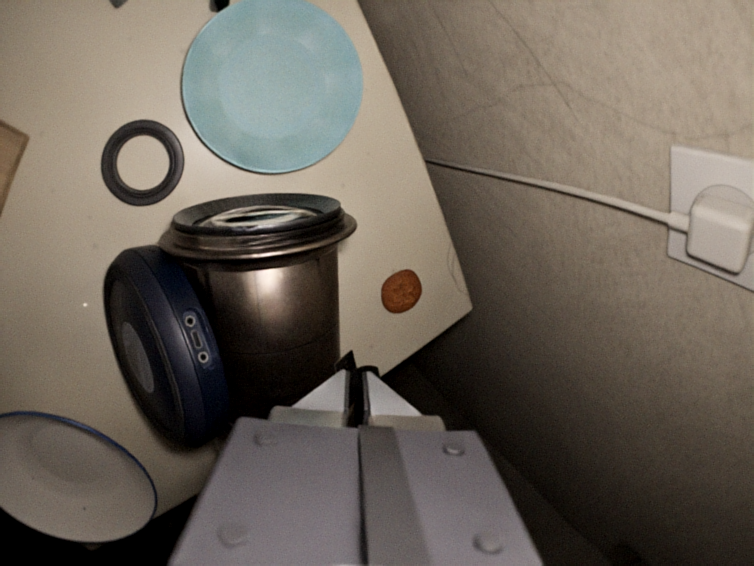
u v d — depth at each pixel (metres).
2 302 0.177
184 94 0.175
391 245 0.300
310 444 0.090
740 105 0.106
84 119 0.169
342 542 0.060
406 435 0.098
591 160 0.228
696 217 0.144
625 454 0.379
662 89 0.145
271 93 0.212
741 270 0.144
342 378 0.149
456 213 0.466
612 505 0.478
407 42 0.324
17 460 0.201
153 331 0.147
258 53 0.198
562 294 0.355
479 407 0.931
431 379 1.318
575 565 0.657
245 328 0.168
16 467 0.200
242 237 0.146
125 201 0.195
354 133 0.251
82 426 0.193
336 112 0.229
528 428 0.673
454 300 0.355
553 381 0.475
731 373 0.184
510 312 0.487
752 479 0.179
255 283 0.159
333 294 0.196
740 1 0.073
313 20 0.194
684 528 0.300
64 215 0.184
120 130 0.178
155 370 0.163
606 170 0.221
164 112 0.191
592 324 0.332
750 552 0.185
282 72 0.209
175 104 0.192
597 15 0.150
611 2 0.136
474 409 0.994
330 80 0.222
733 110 0.112
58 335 0.206
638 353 0.284
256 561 0.052
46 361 0.206
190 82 0.177
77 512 0.233
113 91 0.171
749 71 0.091
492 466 0.085
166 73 0.182
